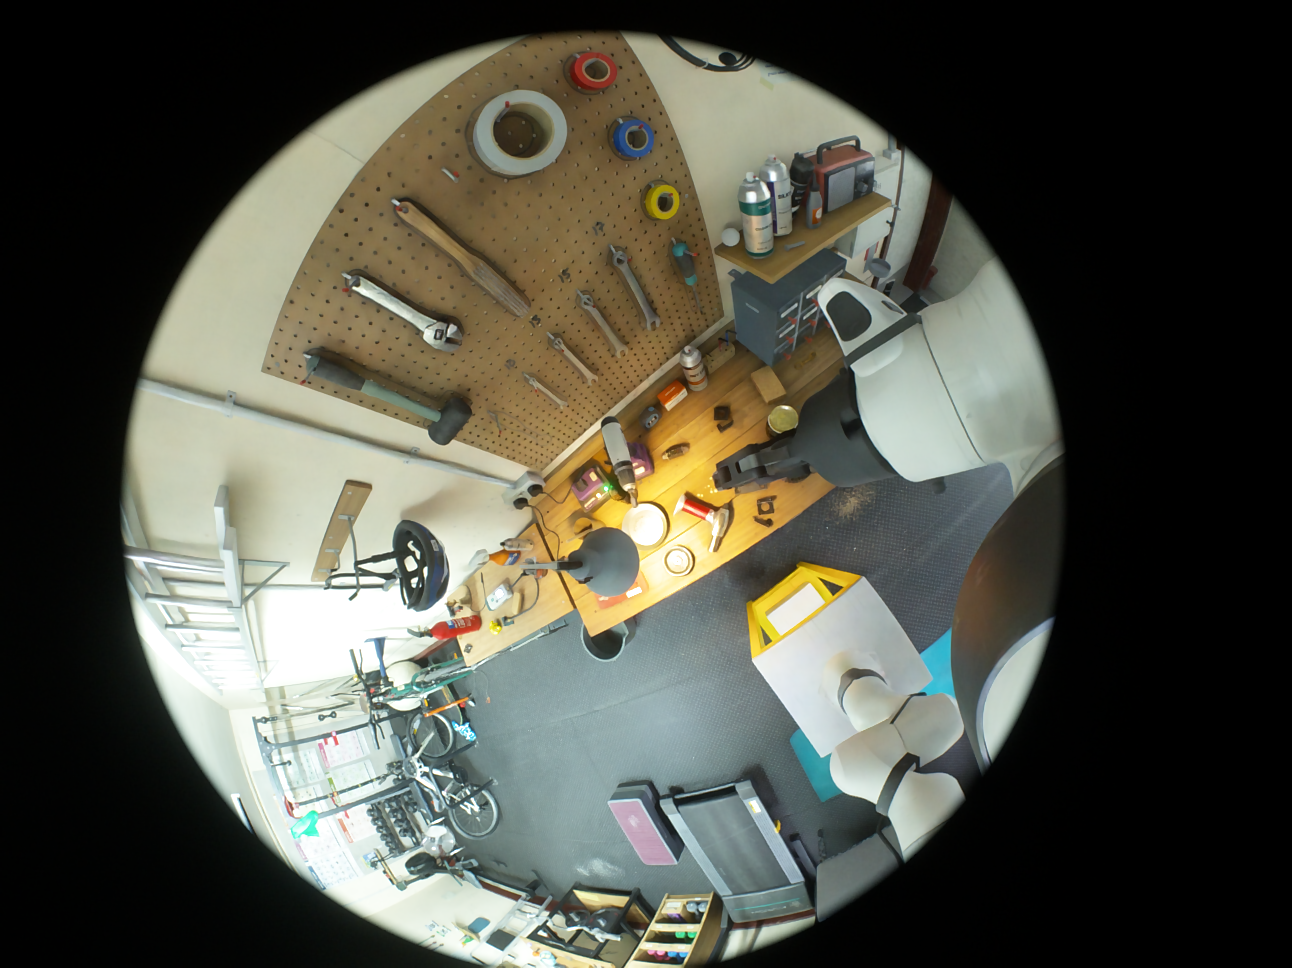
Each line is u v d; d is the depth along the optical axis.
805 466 0.186
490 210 0.283
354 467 0.553
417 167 0.187
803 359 0.664
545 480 0.989
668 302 0.566
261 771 1.343
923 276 0.829
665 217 0.365
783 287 0.499
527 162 0.214
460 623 1.127
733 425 0.752
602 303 0.506
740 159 0.307
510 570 1.174
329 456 0.491
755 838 0.915
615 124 0.217
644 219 0.377
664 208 0.362
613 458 0.683
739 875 0.848
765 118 0.215
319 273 0.228
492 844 1.988
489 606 1.150
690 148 0.282
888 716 0.290
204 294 0.123
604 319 0.542
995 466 0.713
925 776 0.135
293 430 0.378
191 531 0.329
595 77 0.140
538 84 0.137
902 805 0.131
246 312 0.198
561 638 1.963
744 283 0.550
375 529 0.765
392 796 2.379
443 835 2.309
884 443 0.104
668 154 0.275
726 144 0.276
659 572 0.800
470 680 2.416
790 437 0.174
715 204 0.397
